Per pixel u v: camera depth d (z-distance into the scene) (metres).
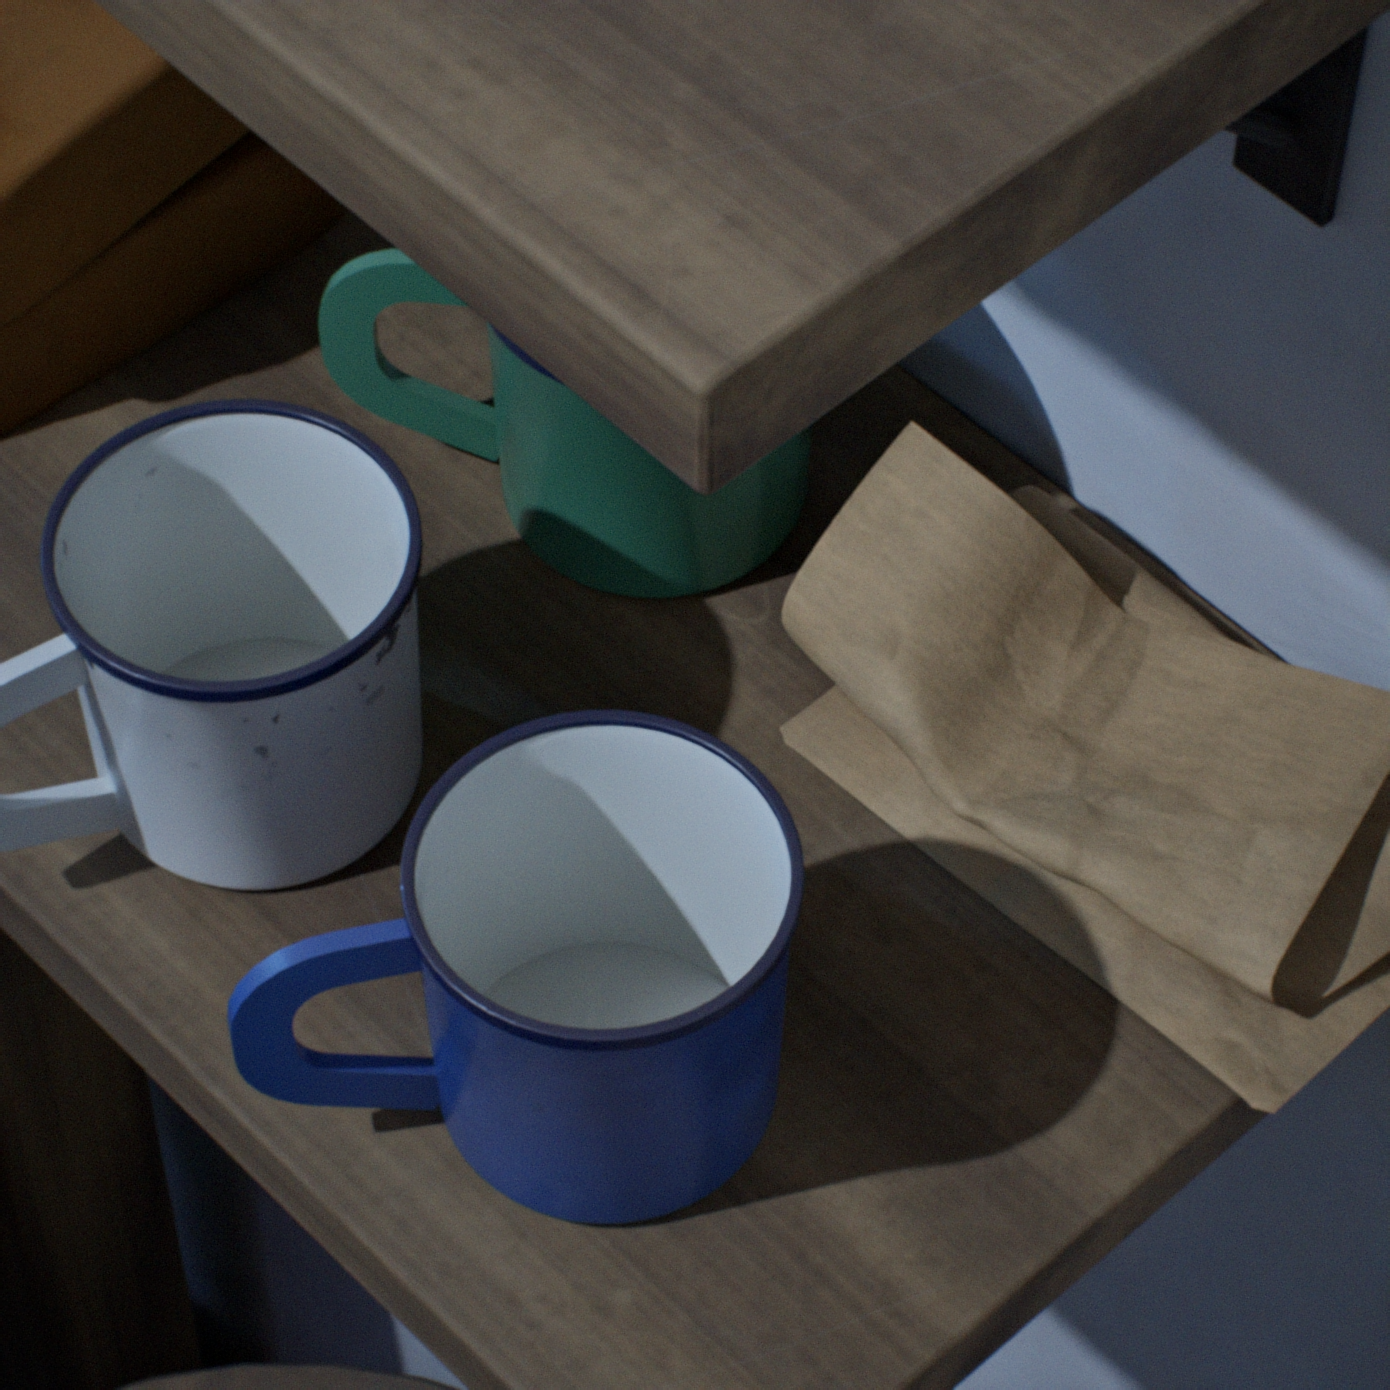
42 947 0.855
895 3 0.540
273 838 0.834
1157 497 0.899
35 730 0.877
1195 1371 1.136
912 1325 0.791
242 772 0.814
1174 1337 1.133
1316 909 0.843
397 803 0.855
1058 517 0.896
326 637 0.885
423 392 0.902
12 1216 1.604
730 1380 0.784
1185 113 0.544
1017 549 0.864
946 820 0.863
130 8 0.560
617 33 0.536
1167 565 0.911
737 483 0.873
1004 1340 0.810
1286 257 0.814
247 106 0.550
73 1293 1.669
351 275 0.873
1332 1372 1.073
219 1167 1.753
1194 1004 0.833
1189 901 0.831
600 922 0.836
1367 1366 1.056
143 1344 1.741
